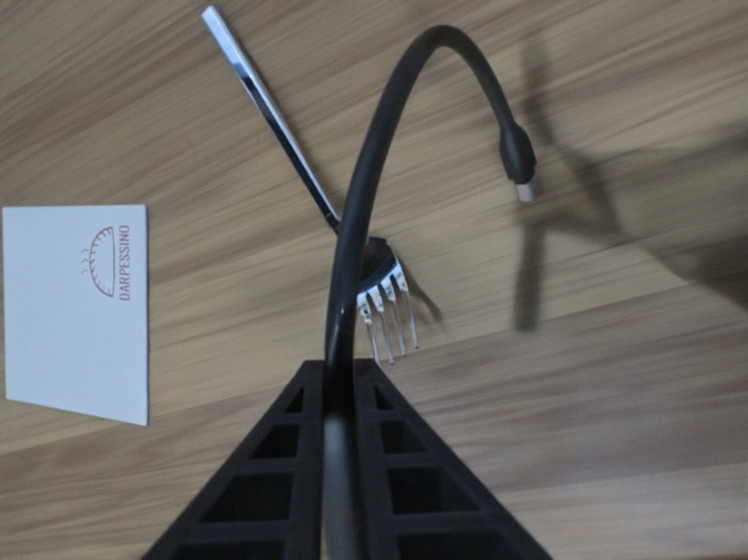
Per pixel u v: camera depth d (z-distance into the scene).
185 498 0.329
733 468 0.215
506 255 0.247
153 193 0.329
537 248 0.242
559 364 0.240
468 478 0.080
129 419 0.341
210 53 0.308
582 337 0.236
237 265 0.306
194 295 0.319
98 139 0.345
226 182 0.307
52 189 0.364
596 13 0.228
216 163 0.309
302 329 0.291
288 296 0.294
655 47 0.220
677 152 0.219
